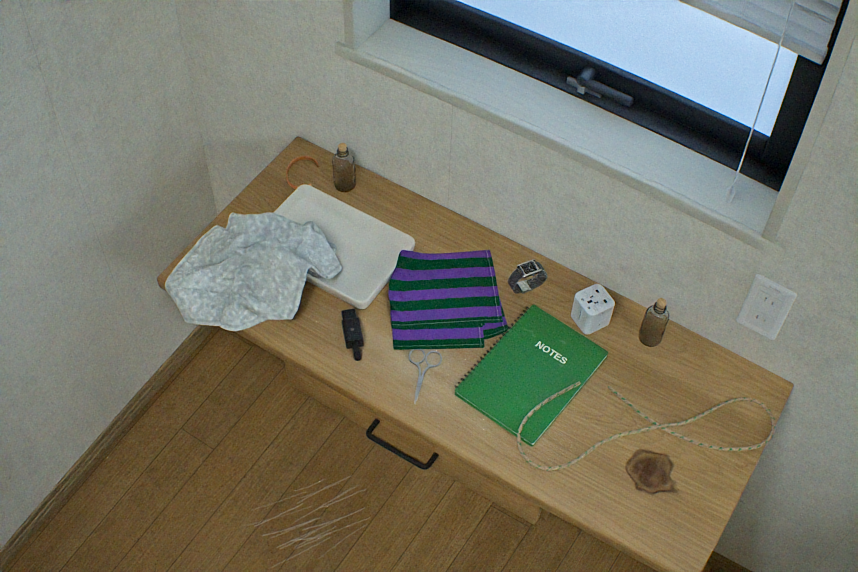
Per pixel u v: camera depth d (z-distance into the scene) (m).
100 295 2.038
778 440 1.723
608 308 1.603
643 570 2.169
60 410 2.090
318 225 1.759
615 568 2.173
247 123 1.959
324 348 1.617
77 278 1.941
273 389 2.427
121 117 1.830
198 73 1.927
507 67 1.593
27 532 2.161
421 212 1.783
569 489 1.480
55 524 2.204
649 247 1.568
